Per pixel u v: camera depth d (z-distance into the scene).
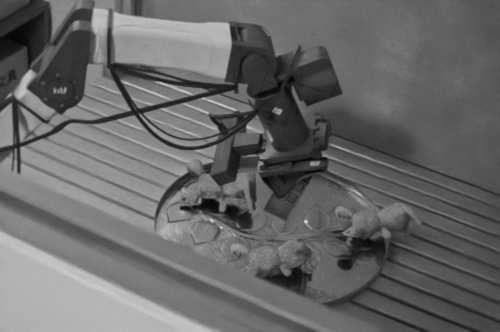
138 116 1.174
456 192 1.590
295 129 1.231
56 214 0.417
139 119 1.177
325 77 1.179
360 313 1.312
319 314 0.378
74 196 1.474
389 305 1.331
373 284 1.366
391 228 1.437
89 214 0.418
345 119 1.671
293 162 1.268
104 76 1.802
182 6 1.718
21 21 2.186
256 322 0.371
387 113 1.620
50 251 0.394
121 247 0.406
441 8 1.465
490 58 1.467
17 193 0.426
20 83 1.185
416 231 1.482
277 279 1.356
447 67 1.515
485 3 1.423
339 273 1.379
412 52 1.534
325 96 1.195
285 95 1.194
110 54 1.116
